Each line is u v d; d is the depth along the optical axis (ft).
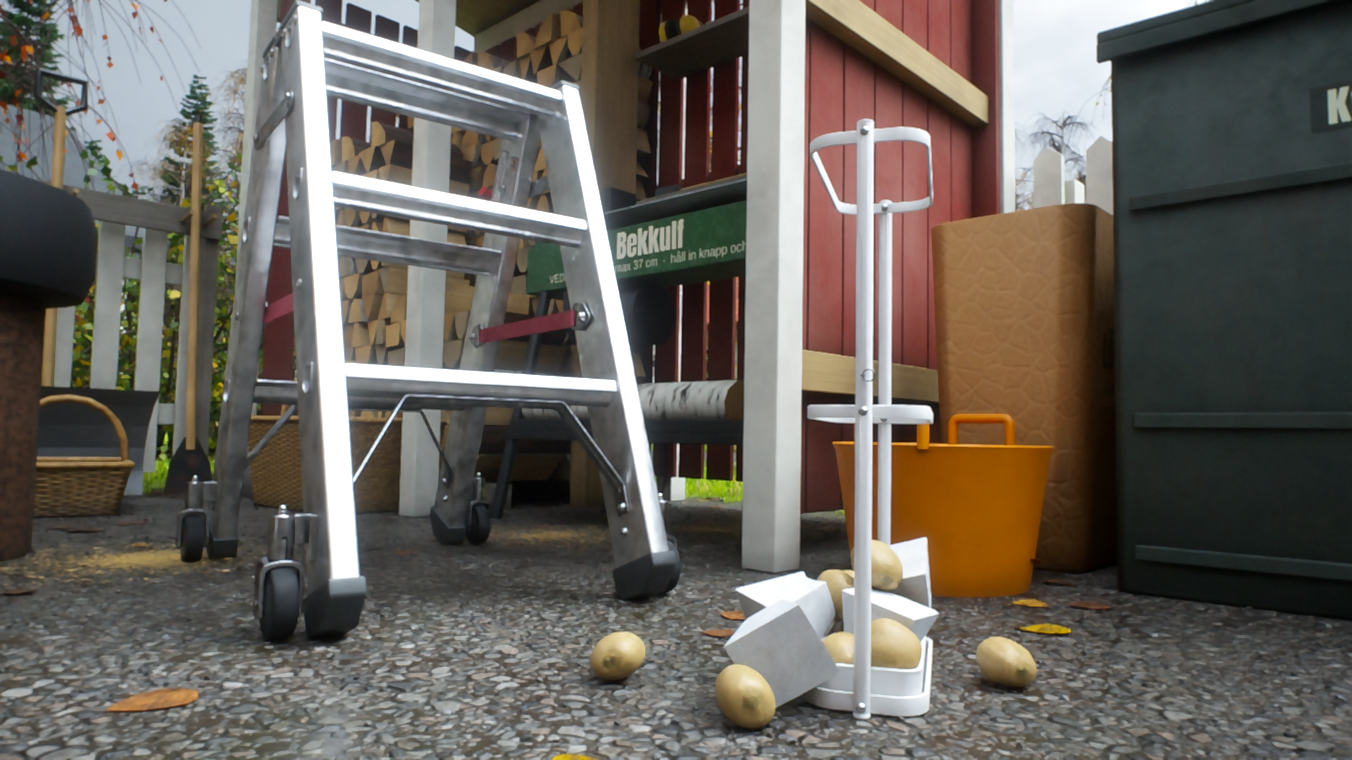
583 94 8.587
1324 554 3.519
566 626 3.136
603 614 3.357
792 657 2.182
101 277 8.899
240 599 3.498
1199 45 3.941
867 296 2.215
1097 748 1.975
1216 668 2.696
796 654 2.181
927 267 6.311
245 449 4.372
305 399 3.116
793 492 4.555
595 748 1.925
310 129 3.373
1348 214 3.528
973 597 3.861
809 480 5.080
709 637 3.008
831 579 2.593
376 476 7.217
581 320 4.025
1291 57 3.693
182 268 9.530
